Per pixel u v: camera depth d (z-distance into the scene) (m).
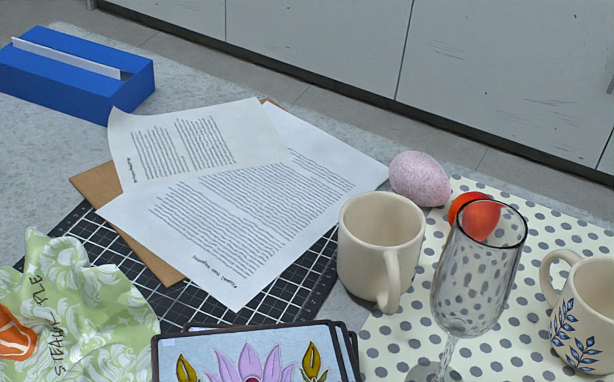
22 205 0.816
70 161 0.878
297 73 2.389
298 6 2.164
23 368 0.650
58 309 0.667
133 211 0.806
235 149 0.907
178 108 0.975
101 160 0.884
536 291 0.770
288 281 0.755
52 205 0.819
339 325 0.671
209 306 0.723
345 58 2.191
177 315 0.712
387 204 0.744
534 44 1.884
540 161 2.144
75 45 0.982
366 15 2.072
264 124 0.953
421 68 2.085
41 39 0.987
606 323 0.631
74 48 0.976
